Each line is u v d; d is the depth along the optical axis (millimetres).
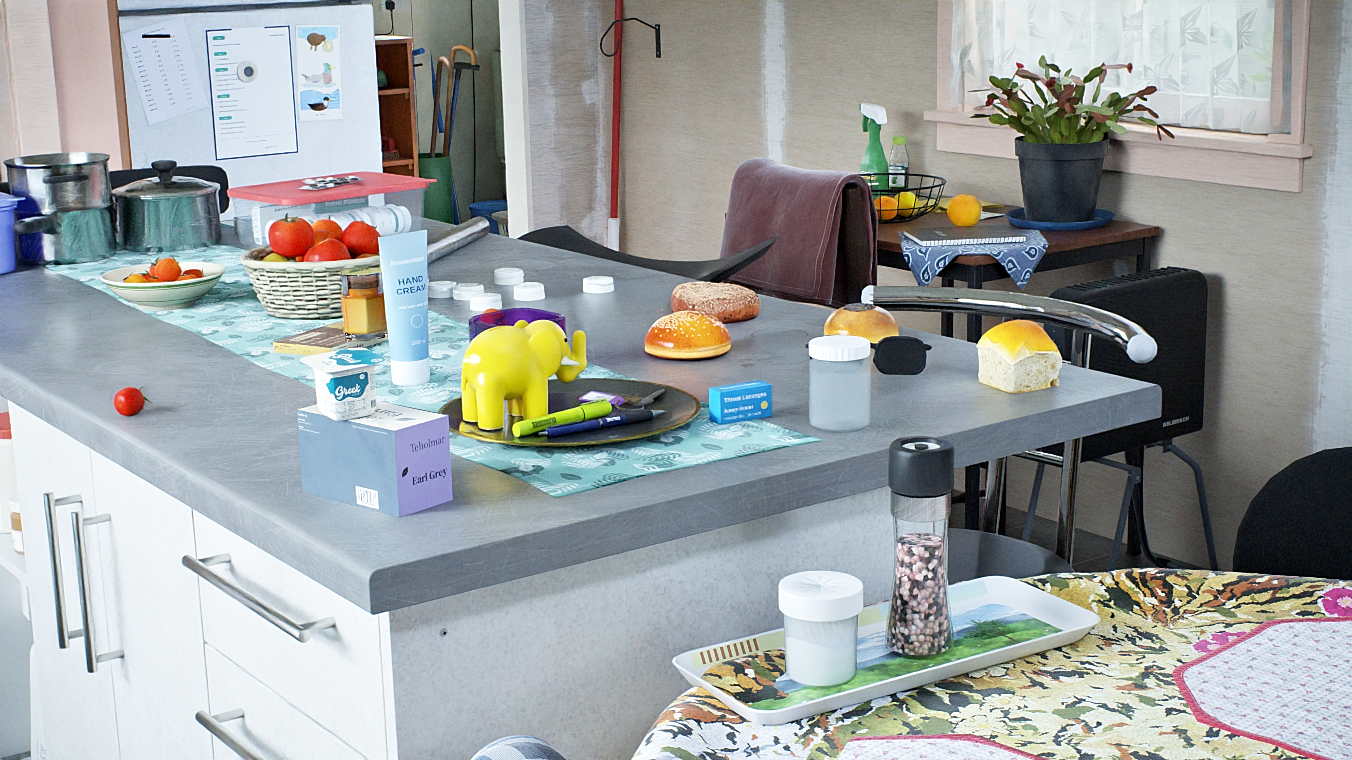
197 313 2565
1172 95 4155
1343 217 3774
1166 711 1603
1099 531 4434
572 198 5839
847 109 4916
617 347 2306
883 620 1796
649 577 1732
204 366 2258
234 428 1976
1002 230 4036
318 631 1700
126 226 3059
